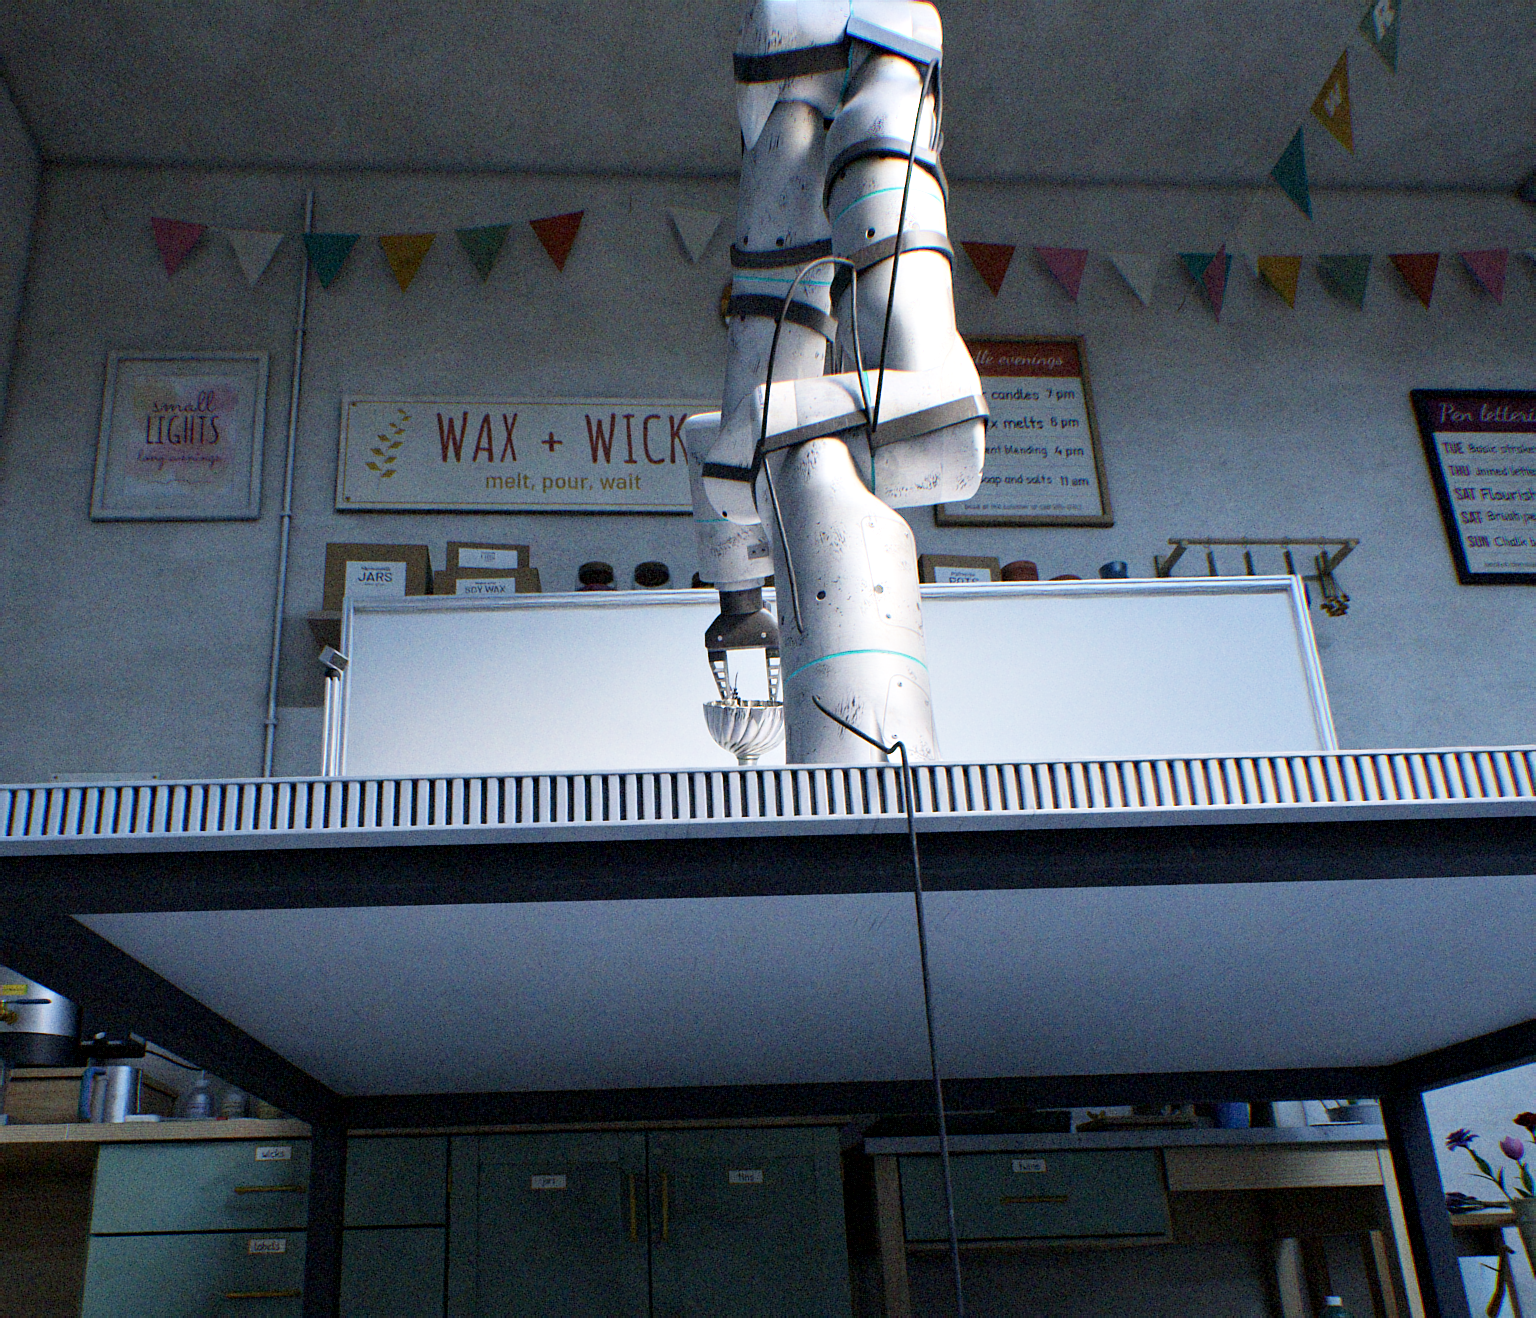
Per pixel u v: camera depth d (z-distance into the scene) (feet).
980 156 12.049
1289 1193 8.849
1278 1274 8.957
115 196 11.741
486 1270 7.303
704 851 3.024
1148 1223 7.571
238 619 10.401
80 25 10.571
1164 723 7.817
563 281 11.678
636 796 2.931
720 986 4.713
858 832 2.991
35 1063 8.156
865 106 3.659
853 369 11.517
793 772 2.966
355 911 3.693
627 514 10.906
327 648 7.122
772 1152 7.582
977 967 4.557
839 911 3.841
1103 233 12.178
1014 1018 5.431
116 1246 7.248
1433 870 3.121
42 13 10.465
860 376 3.513
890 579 3.363
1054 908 3.880
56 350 11.162
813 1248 7.431
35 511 10.633
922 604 8.075
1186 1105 9.094
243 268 11.321
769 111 3.868
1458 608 11.008
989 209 12.205
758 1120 7.597
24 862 3.005
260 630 10.379
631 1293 7.285
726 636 5.139
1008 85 11.349
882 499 3.649
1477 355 11.920
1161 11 10.734
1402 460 11.488
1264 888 3.750
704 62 11.051
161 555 10.557
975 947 4.291
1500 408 11.691
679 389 11.352
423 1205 7.402
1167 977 4.795
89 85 11.087
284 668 10.279
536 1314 7.240
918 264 3.583
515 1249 7.348
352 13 10.542
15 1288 8.642
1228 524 11.173
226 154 11.785
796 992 4.844
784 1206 7.500
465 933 3.945
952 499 3.684
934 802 2.937
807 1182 7.551
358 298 11.502
